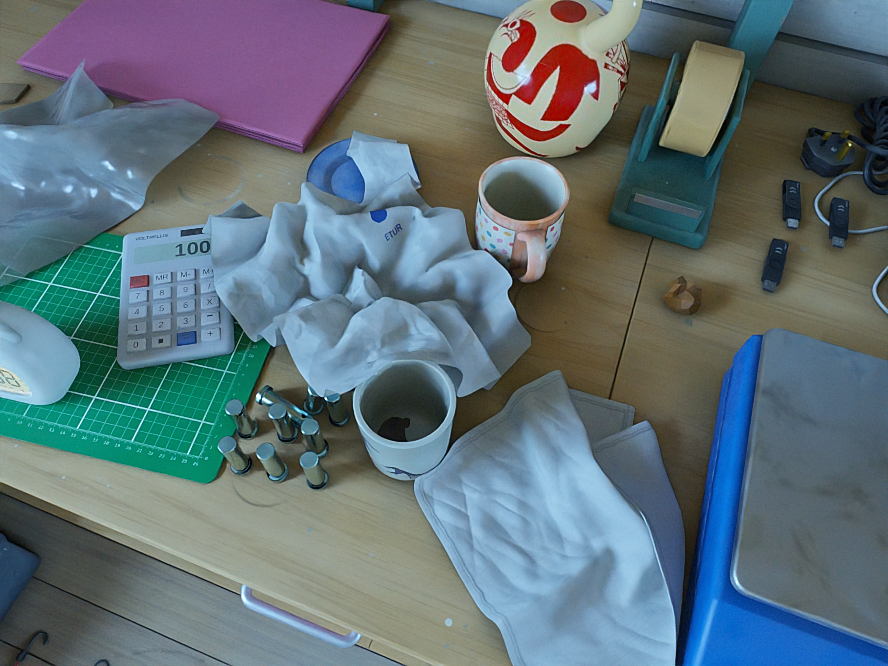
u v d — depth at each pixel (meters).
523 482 0.538
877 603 0.416
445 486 0.534
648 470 0.534
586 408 0.574
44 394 0.530
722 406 0.555
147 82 0.763
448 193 0.703
